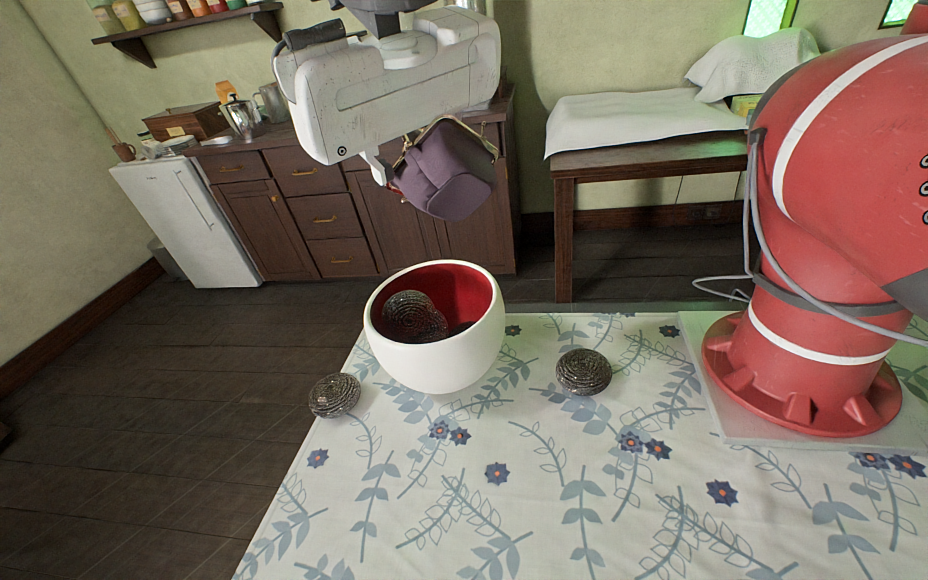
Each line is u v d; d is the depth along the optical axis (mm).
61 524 1416
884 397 454
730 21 1704
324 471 515
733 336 529
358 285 2344
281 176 1917
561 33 1824
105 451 1648
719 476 437
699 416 496
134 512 1410
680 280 1944
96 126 2448
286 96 281
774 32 1587
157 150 2009
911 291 218
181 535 1318
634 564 386
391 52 303
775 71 1566
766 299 446
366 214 1982
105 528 1379
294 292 2392
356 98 303
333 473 511
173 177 2001
